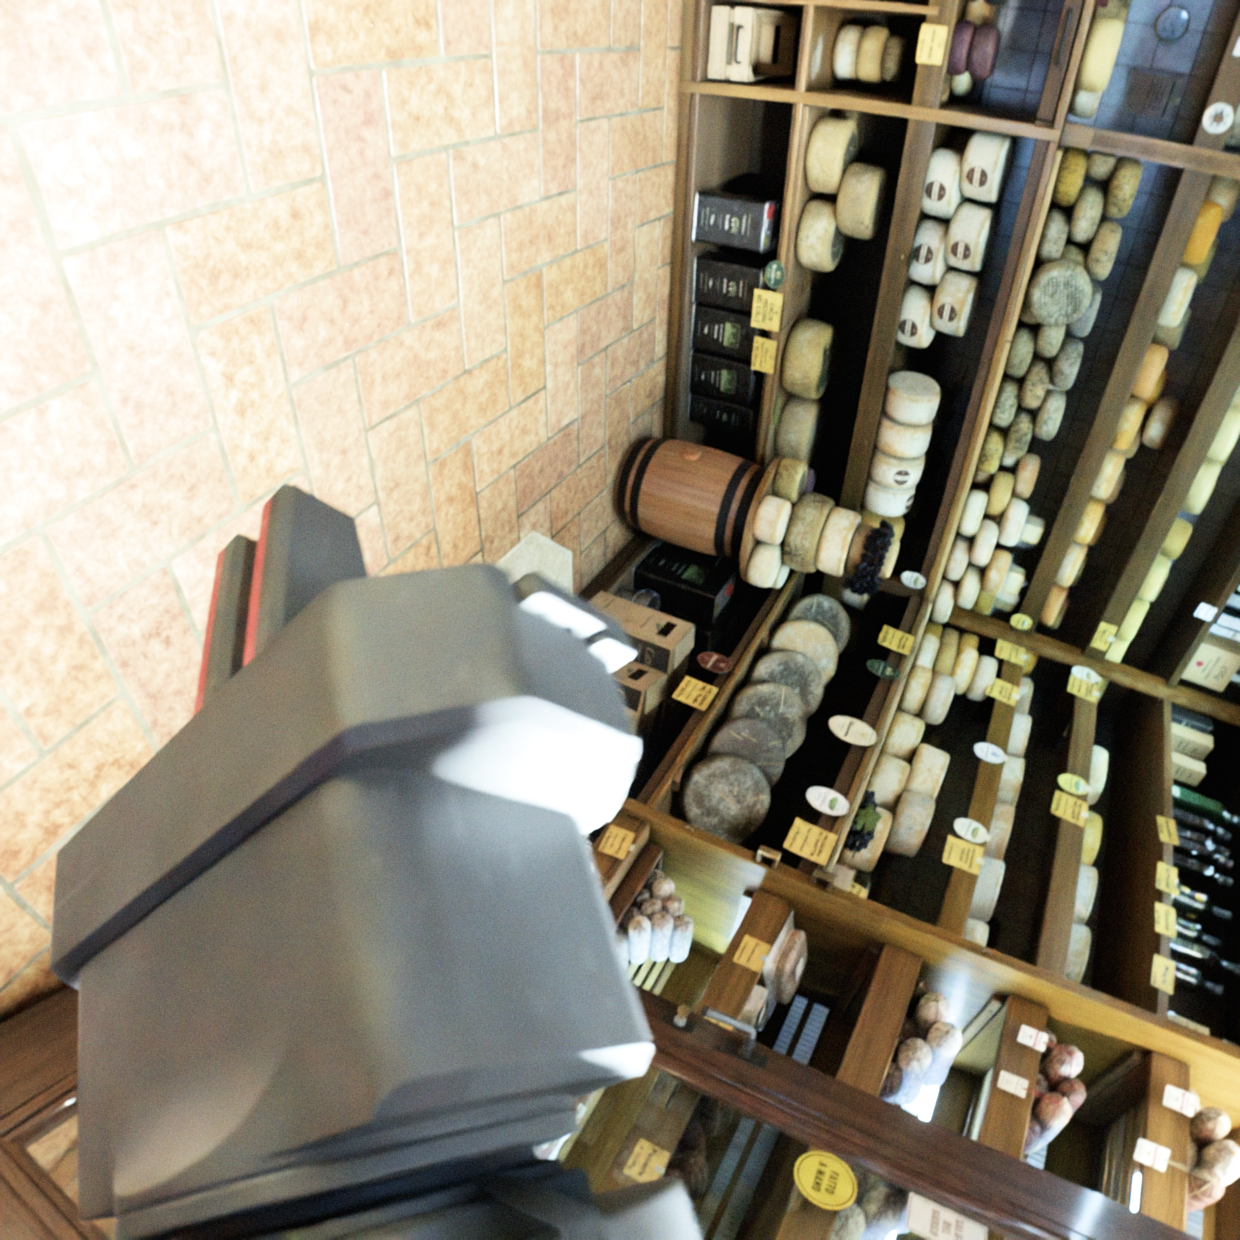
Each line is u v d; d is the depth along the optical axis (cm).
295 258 114.9
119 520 103.5
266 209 106.7
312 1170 7.4
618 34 166.2
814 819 257.1
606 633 11.7
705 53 192.2
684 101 200.8
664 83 191.8
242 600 15.2
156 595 113.5
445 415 164.3
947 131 191.7
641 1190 9.8
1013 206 212.2
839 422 284.2
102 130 81.7
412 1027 7.5
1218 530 233.6
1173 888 186.2
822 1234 127.8
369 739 8.9
